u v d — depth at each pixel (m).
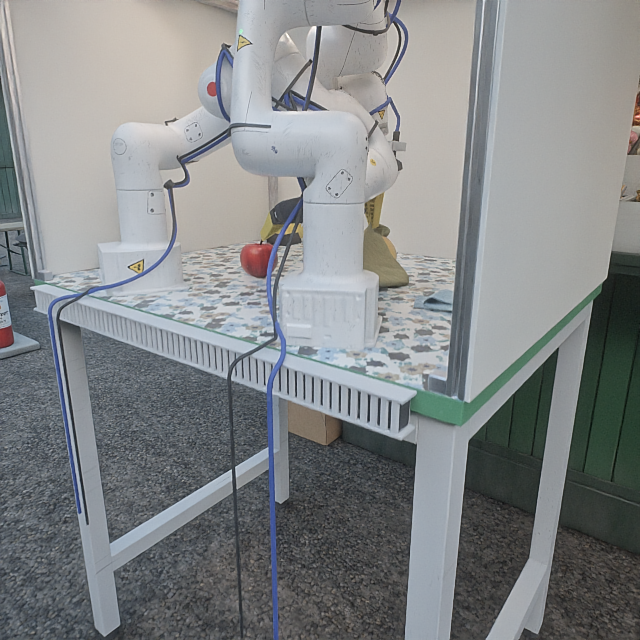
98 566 1.205
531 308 0.637
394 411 0.537
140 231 0.912
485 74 0.439
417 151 1.225
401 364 0.612
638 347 1.429
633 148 1.400
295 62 0.752
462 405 0.523
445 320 0.776
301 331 0.659
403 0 1.164
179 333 0.728
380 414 0.551
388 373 0.587
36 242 1.000
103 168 1.101
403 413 0.544
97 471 1.158
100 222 1.117
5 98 0.934
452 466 0.559
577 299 0.850
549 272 0.676
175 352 0.746
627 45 0.809
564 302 0.777
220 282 1.003
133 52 1.108
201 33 1.233
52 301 0.888
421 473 0.584
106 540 1.210
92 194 1.092
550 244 0.655
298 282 0.677
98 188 1.100
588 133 0.710
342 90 0.795
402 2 1.166
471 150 0.460
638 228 1.152
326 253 0.668
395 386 0.561
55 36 0.981
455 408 0.528
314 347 0.665
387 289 0.955
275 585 0.681
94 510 1.170
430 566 0.606
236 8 1.275
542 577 1.174
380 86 0.873
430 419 0.561
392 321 0.771
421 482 0.587
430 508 0.588
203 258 1.236
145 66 1.135
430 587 0.614
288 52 0.751
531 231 0.581
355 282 0.677
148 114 1.161
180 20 1.183
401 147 0.976
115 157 0.882
